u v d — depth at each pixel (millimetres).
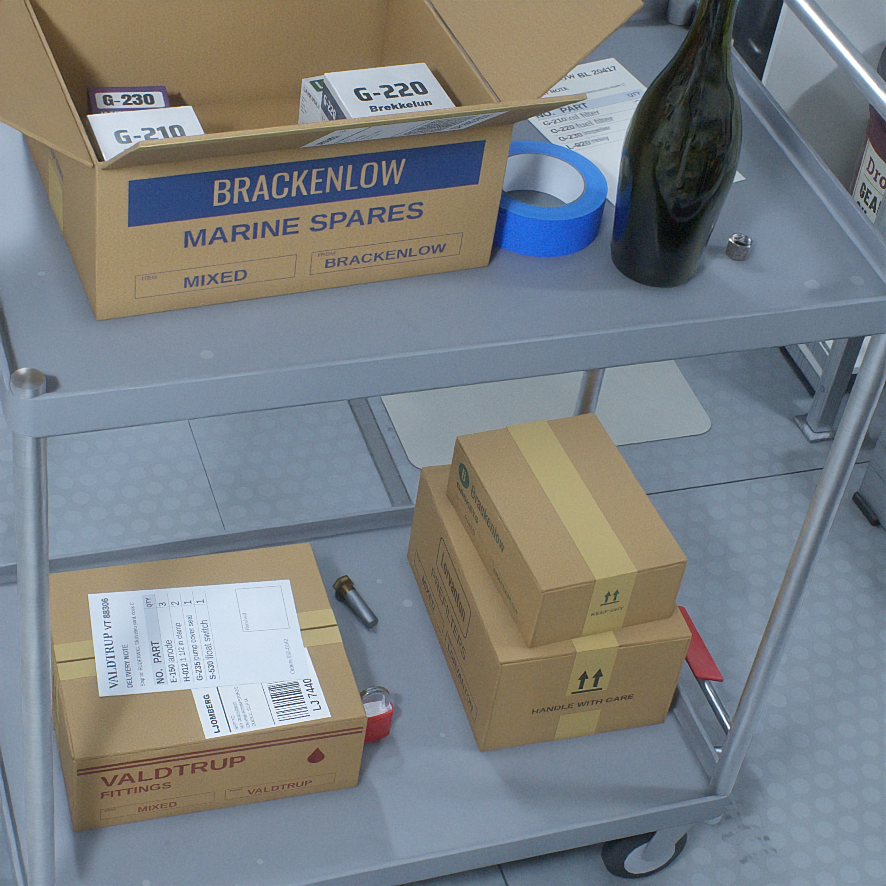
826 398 2716
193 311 1475
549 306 1537
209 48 1641
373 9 1676
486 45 1529
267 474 2561
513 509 2006
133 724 1884
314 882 1891
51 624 1966
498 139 1477
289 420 2647
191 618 1994
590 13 1474
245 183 1414
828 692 2398
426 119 1324
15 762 1978
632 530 2005
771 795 2264
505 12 1533
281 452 2597
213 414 1412
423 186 1481
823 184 1706
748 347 1552
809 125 2853
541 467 2060
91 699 1900
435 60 1592
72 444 2557
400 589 2229
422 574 2211
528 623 1973
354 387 1439
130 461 2547
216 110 1675
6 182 1568
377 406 2692
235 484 2539
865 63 1716
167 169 1380
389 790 2012
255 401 1416
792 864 2193
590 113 1759
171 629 1980
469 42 1543
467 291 1538
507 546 1993
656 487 2640
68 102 1417
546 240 1574
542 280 1562
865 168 2737
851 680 2418
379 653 2152
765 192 1700
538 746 2081
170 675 1934
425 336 1489
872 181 2721
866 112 2873
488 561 2051
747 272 1606
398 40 1664
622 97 1786
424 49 1611
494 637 1990
